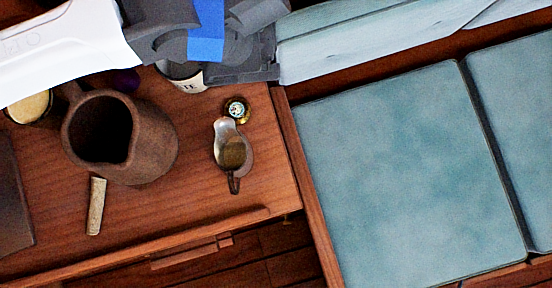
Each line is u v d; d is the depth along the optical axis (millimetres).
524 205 1101
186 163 733
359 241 1118
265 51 546
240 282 1556
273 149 724
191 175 730
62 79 413
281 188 713
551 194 1095
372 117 1162
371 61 1288
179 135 742
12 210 735
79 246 728
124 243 722
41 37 377
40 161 757
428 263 1096
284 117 956
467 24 1099
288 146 945
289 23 753
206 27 399
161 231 720
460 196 1115
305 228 1564
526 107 1132
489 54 1161
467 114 1142
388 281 1098
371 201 1134
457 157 1129
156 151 620
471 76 1165
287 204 708
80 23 378
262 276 1552
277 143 725
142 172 622
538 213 1091
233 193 620
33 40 376
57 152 756
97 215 718
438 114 1149
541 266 1475
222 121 638
